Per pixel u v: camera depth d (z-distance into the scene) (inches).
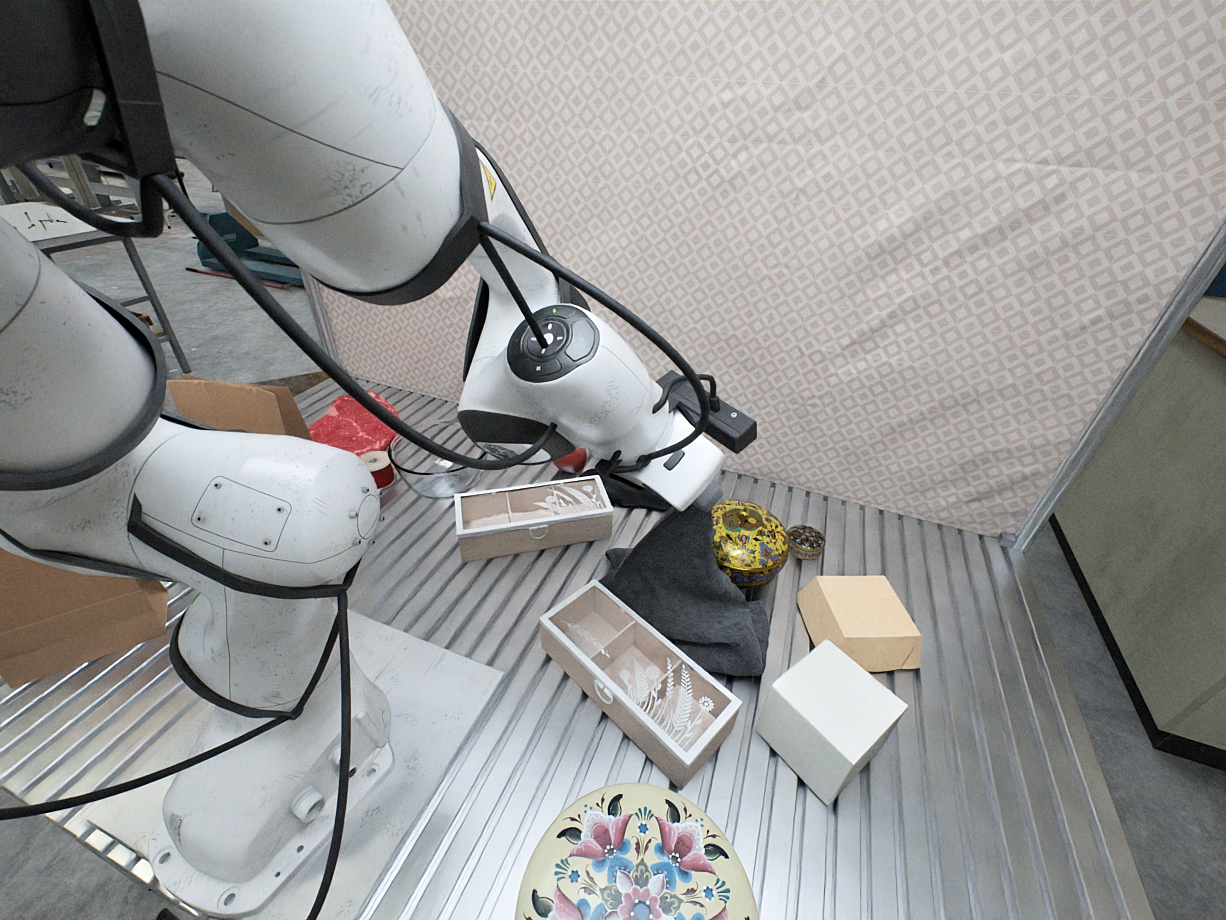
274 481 13.44
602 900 16.71
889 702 21.74
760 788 22.21
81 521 12.55
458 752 22.71
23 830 46.53
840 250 30.05
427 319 43.55
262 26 6.97
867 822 21.59
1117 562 66.85
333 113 7.99
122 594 25.29
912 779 22.76
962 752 23.80
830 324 32.33
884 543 35.08
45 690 24.34
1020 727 24.87
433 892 18.92
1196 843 49.59
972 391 31.41
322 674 18.74
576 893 16.84
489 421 17.20
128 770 21.74
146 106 6.41
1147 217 24.74
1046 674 27.43
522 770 22.83
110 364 10.26
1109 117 23.49
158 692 24.49
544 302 18.41
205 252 172.96
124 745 22.53
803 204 29.52
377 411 9.45
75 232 93.07
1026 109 24.31
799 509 37.26
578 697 25.16
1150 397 68.39
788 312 32.86
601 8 28.15
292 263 179.76
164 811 18.24
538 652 27.05
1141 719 59.29
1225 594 51.24
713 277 33.40
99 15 5.61
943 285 29.12
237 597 14.19
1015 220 26.54
